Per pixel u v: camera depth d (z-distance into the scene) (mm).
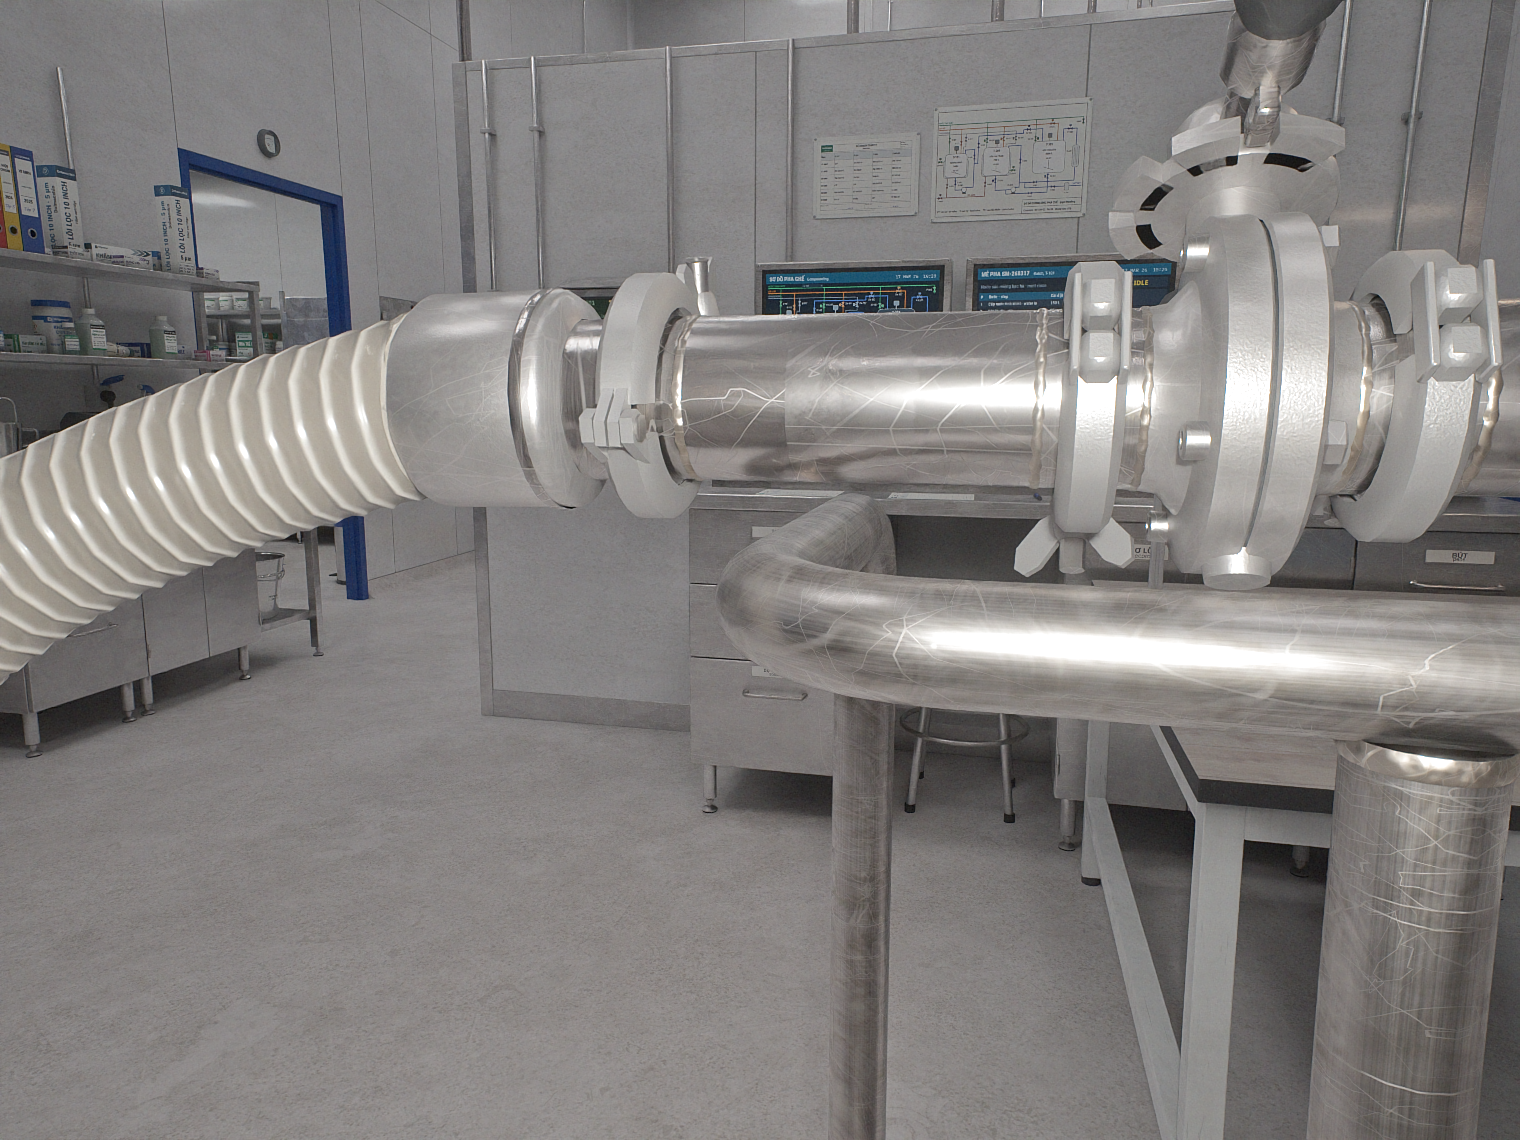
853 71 3137
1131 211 321
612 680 3644
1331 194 298
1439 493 257
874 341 294
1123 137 2993
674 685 3591
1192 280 286
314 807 2959
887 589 266
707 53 3228
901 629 258
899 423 291
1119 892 2002
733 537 2730
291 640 4915
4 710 3336
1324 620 239
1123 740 2576
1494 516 2286
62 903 2424
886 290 3104
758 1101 1745
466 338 312
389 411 317
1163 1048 1534
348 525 5802
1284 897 2464
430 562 6501
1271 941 2268
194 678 4272
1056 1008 2012
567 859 2629
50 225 3759
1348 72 2844
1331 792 1162
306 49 5250
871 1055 592
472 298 326
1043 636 250
